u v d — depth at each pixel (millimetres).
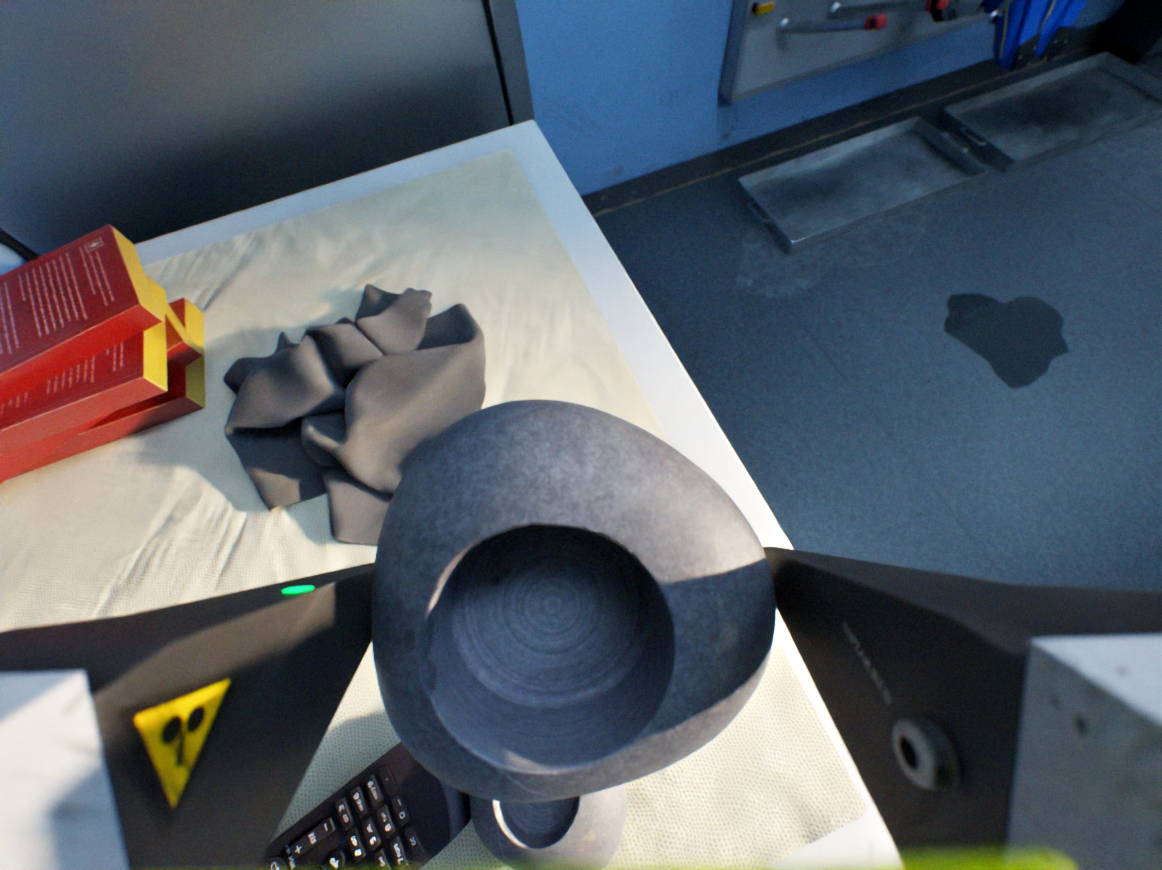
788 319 1450
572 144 1468
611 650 95
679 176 1718
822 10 1340
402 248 443
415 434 343
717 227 1651
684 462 87
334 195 489
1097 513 1126
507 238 438
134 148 488
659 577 75
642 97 1428
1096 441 1204
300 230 466
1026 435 1226
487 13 512
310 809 252
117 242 365
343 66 496
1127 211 1538
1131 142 1680
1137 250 1465
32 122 445
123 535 332
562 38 1223
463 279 419
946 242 1539
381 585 80
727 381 1369
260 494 330
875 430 1265
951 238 1545
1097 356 1312
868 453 1237
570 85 1324
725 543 81
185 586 313
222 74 466
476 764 76
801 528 1164
